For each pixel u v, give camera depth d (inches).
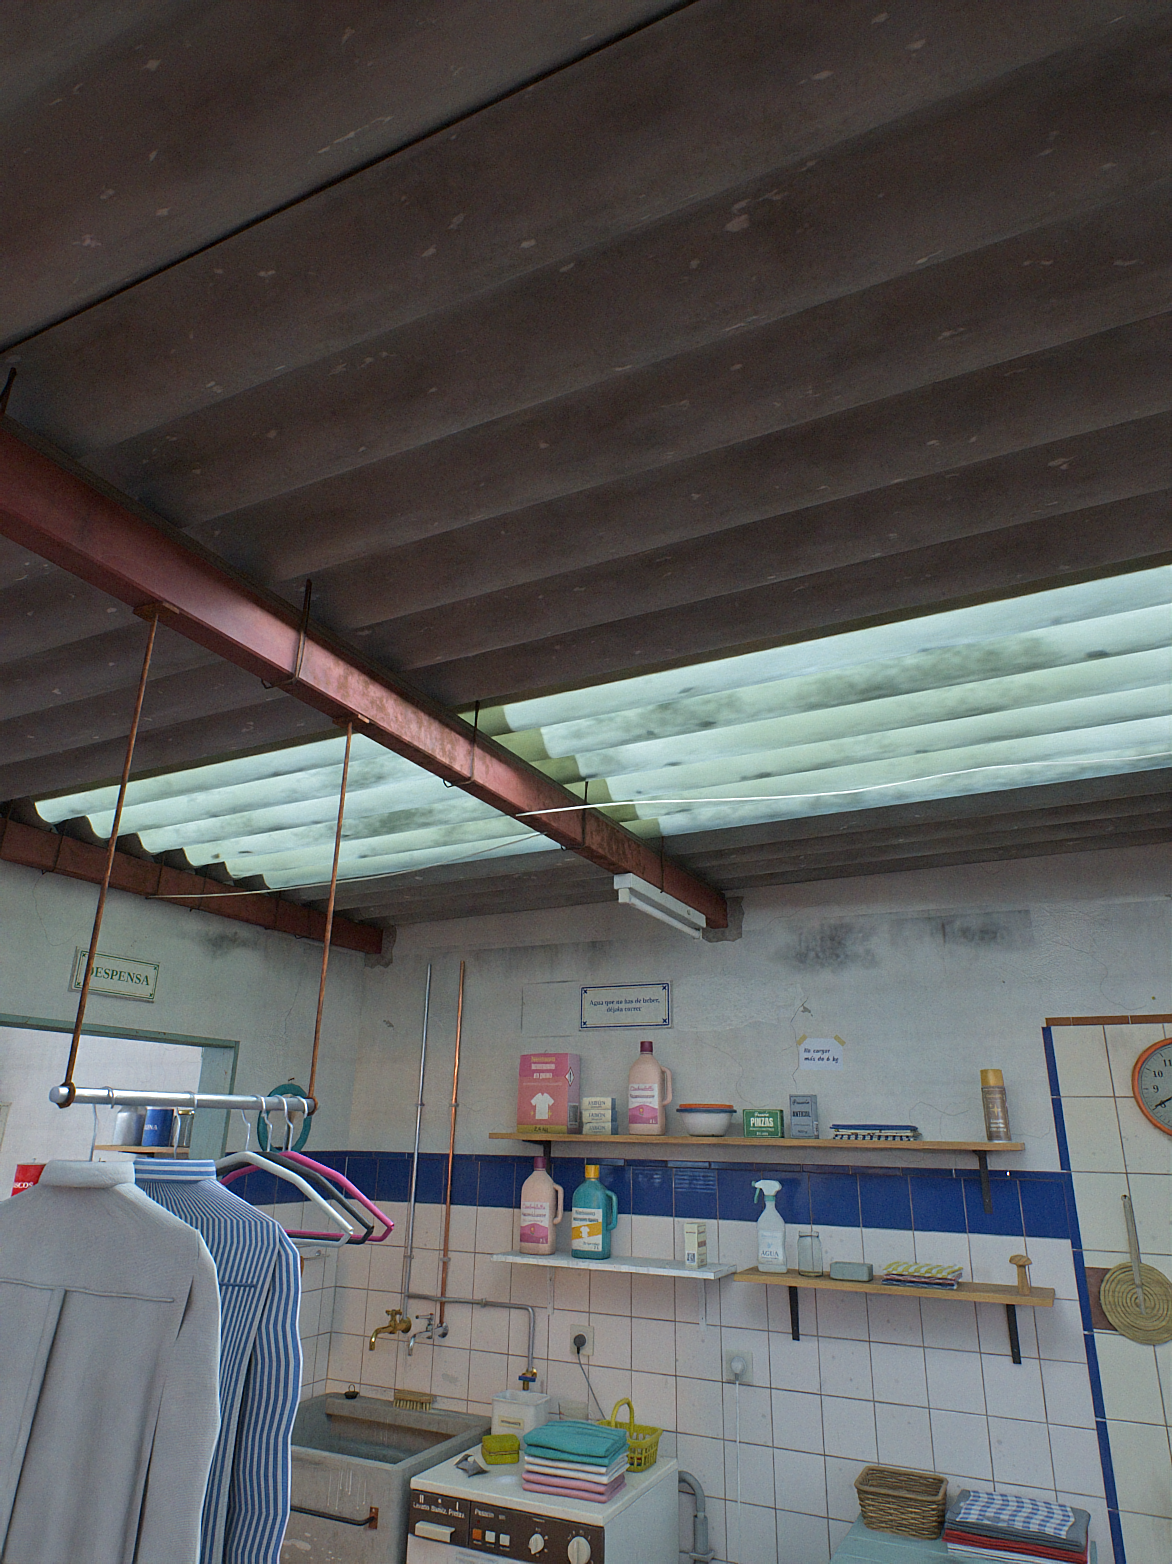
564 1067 135.35
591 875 131.08
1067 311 41.68
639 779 99.03
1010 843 115.87
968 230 37.67
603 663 72.55
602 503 56.95
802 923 132.28
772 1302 119.34
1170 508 56.79
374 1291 143.15
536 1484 104.31
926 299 43.14
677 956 138.68
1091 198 36.42
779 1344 117.58
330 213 39.40
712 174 35.43
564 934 147.72
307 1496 112.27
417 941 159.19
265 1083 139.17
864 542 58.03
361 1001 160.33
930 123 35.94
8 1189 182.44
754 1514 113.22
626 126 35.18
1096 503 54.10
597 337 43.29
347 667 67.41
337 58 32.62
